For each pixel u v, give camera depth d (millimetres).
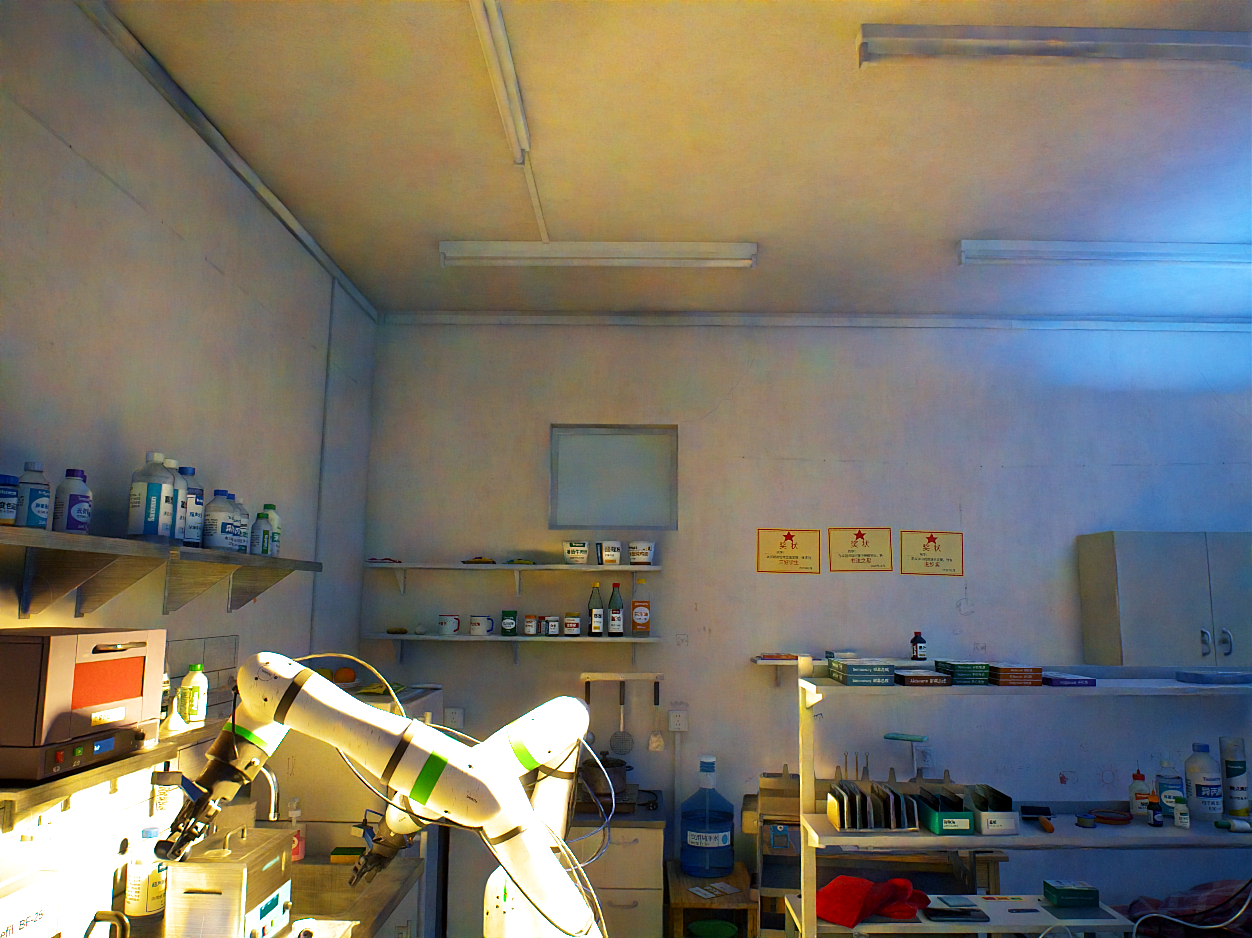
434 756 1535
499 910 2025
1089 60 2050
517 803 1722
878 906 2111
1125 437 4053
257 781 2724
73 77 1885
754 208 3046
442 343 4147
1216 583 3632
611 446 4185
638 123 2504
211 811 1512
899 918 2096
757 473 4042
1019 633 3924
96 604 1930
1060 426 4063
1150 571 3642
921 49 2082
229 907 1778
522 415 4092
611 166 2758
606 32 2097
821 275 3670
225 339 2625
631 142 2610
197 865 1787
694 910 3748
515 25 2073
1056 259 3284
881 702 3885
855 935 1968
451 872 3273
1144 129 2488
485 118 2484
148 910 2028
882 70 2235
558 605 3960
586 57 2197
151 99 2197
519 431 4080
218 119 2490
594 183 2873
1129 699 3876
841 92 2336
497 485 4044
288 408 3112
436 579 3982
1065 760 3840
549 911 1676
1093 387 4089
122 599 2099
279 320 3025
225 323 2624
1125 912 3575
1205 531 3669
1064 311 4080
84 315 1942
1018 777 3831
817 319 4128
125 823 2095
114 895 2046
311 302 3322
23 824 1688
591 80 2296
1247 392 4080
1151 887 3756
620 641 3738
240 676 1540
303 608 3267
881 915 2116
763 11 2014
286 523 3103
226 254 2624
